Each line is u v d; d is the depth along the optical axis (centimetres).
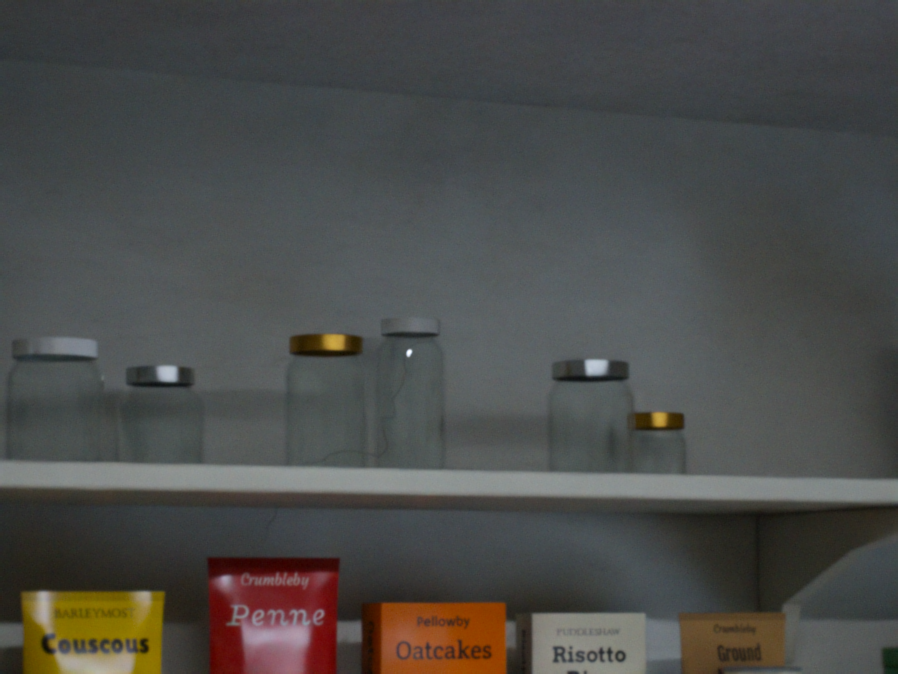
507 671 242.7
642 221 253.5
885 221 265.5
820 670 257.0
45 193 228.3
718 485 219.6
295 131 238.9
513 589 243.7
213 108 235.8
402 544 239.4
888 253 265.3
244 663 217.5
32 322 226.7
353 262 240.1
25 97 228.4
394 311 241.4
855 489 225.3
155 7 208.4
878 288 264.3
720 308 256.2
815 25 215.5
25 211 227.4
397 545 239.2
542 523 245.7
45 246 227.9
